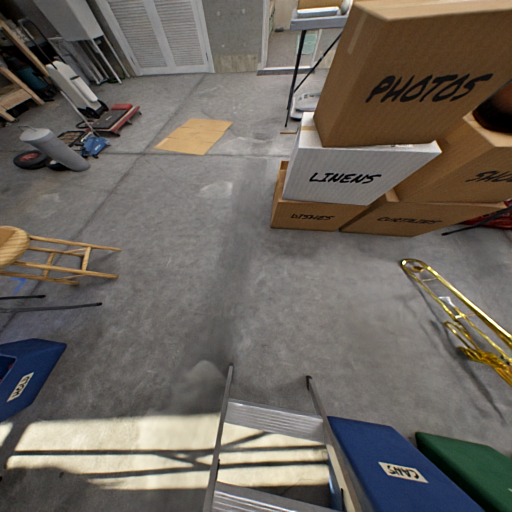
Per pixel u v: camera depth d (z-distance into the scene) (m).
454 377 0.674
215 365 0.742
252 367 0.730
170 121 1.946
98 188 1.411
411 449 0.521
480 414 0.618
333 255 0.973
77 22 2.062
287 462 0.588
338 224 0.938
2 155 1.787
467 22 0.247
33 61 2.333
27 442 0.654
